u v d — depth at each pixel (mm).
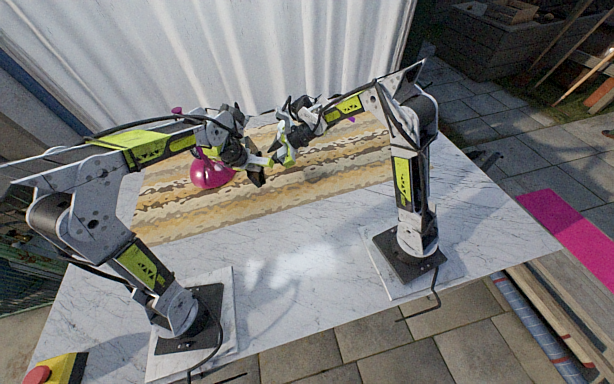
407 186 413
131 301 587
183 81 887
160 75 839
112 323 558
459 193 714
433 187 736
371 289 561
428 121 346
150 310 426
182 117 404
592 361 966
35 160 239
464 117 2219
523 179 1172
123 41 740
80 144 291
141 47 760
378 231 640
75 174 236
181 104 945
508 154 1880
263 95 1017
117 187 276
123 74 814
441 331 1172
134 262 320
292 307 549
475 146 1967
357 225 672
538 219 1028
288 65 936
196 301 487
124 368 500
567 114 2068
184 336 474
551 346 1044
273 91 1014
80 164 237
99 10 672
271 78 965
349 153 862
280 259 626
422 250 491
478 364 1080
